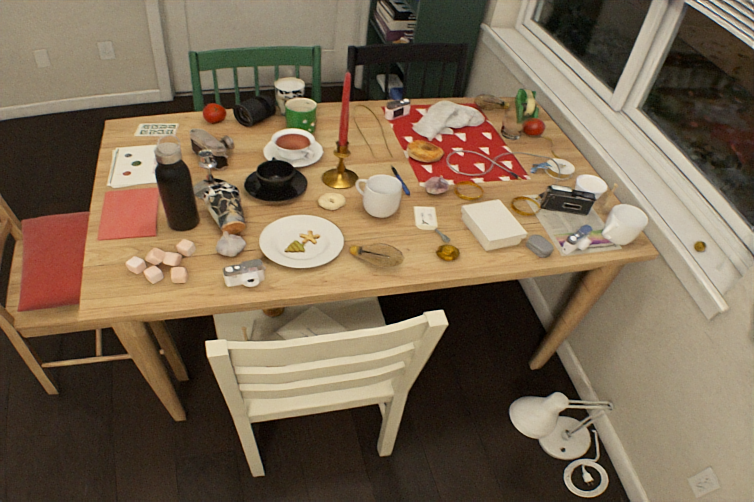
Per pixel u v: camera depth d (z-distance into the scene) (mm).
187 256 1245
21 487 1472
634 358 1590
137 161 1459
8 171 2472
